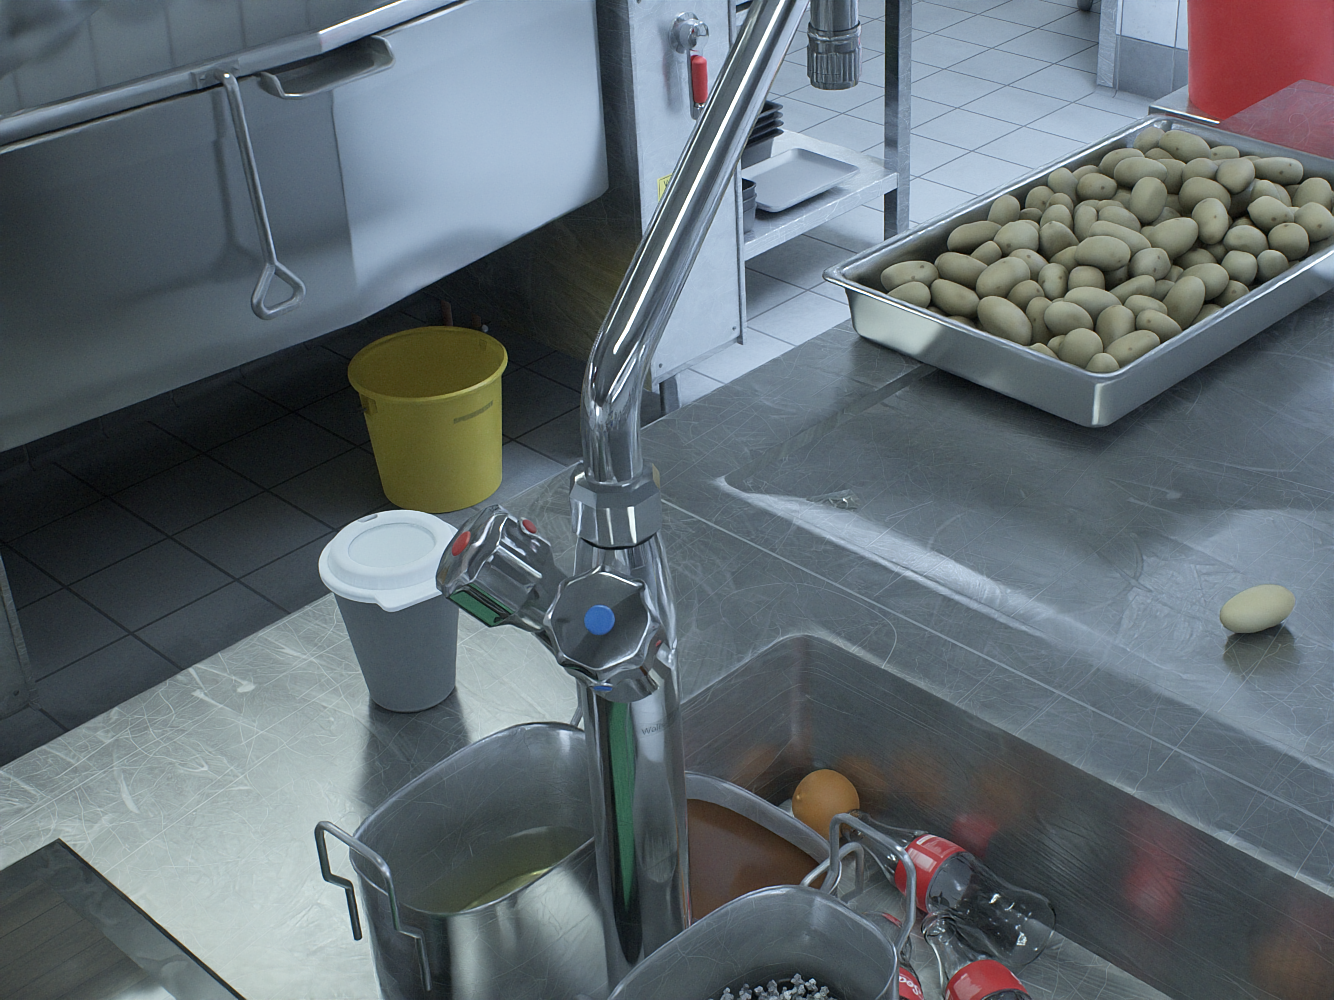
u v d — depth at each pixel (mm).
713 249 3413
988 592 1510
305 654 1462
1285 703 1378
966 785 1398
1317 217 1831
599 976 1114
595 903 1088
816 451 1702
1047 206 1923
